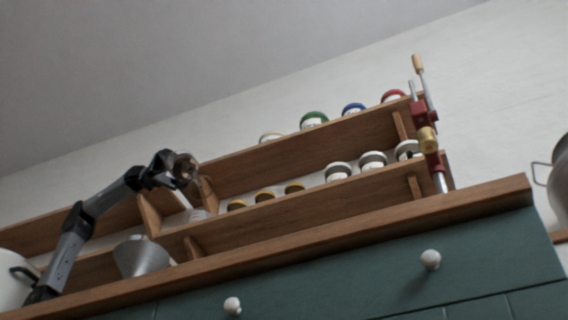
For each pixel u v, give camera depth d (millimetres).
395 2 2422
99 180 2732
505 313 832
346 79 2455
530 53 2067
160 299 1159
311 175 2097
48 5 2435
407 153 1392
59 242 1627
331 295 985
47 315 1240
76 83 2736
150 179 1611
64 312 1230
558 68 1950
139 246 1626
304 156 2038
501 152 1790
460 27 2369
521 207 975
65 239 1621
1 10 2450
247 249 1112
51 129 2952
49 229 2349
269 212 1791
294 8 2442
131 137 2909
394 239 1042
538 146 1745
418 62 1636
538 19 2188
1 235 2380
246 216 1806
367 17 2473
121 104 2829
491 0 2414
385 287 950
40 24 2502
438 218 997
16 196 2977
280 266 1107
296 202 1755
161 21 2490
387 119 1911
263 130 2447
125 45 2580
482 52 2189
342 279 999
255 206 1783
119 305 1211
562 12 2157
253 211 1788
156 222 2225
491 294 865
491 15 2337
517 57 2082
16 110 2859
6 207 2937
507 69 2058
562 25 2103
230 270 1117
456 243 954
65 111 2863
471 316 851
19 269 1676
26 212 2809
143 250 1626
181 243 1910
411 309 901
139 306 1171
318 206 1769
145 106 2837
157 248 1647
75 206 1718
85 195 2686
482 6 2410
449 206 978
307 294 1008
